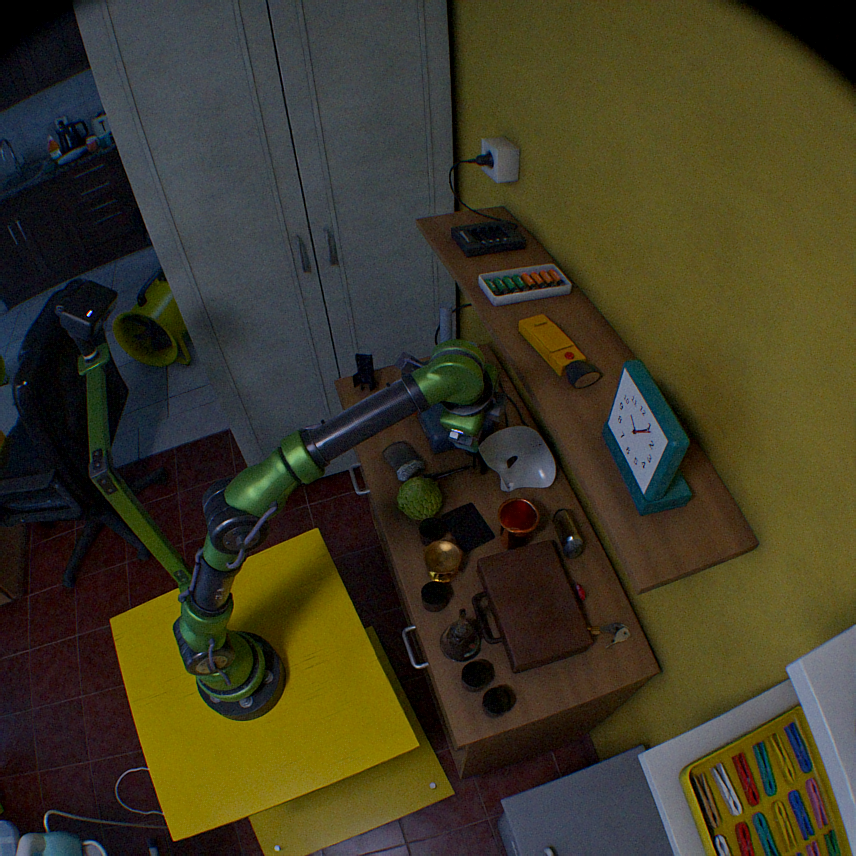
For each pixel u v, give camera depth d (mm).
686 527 710
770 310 526
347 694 1084
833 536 541
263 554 1237
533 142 863
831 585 561
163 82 813
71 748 1807
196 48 767
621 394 685
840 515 520
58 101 2407
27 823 1663
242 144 1022
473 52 874
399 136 1113
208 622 806
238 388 1681
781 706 643
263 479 653
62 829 1659
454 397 648
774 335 537
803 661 320
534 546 1170
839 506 519
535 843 1108
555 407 814
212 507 672
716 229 552
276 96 938
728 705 863
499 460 1271
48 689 1919
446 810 1677
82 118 2618
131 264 3271
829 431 502
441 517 1268
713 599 849
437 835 1642
